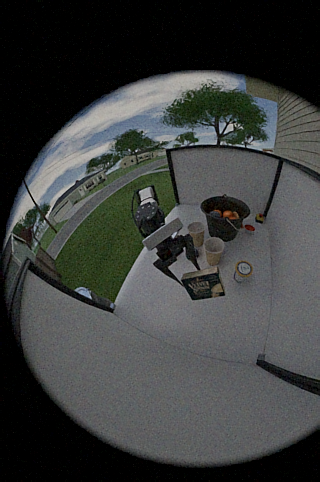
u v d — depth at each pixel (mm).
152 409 58
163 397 95
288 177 423
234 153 543
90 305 390
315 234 266
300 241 371
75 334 114
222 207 783
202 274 306
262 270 669
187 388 144
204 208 677
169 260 313
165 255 297
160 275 689
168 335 511
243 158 558
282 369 228
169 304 596
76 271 1813
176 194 996
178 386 144
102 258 1894
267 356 378
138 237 2112
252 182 714
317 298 224
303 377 123
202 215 978
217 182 817
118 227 2403
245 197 862
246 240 800
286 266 480
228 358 438
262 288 610
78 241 2520
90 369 67
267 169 563
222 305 580
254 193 796
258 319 525
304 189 295
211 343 484
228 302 586
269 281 628
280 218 600
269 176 607
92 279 1643
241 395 131
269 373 259
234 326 520
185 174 807
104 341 185
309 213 293
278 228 630
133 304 598
